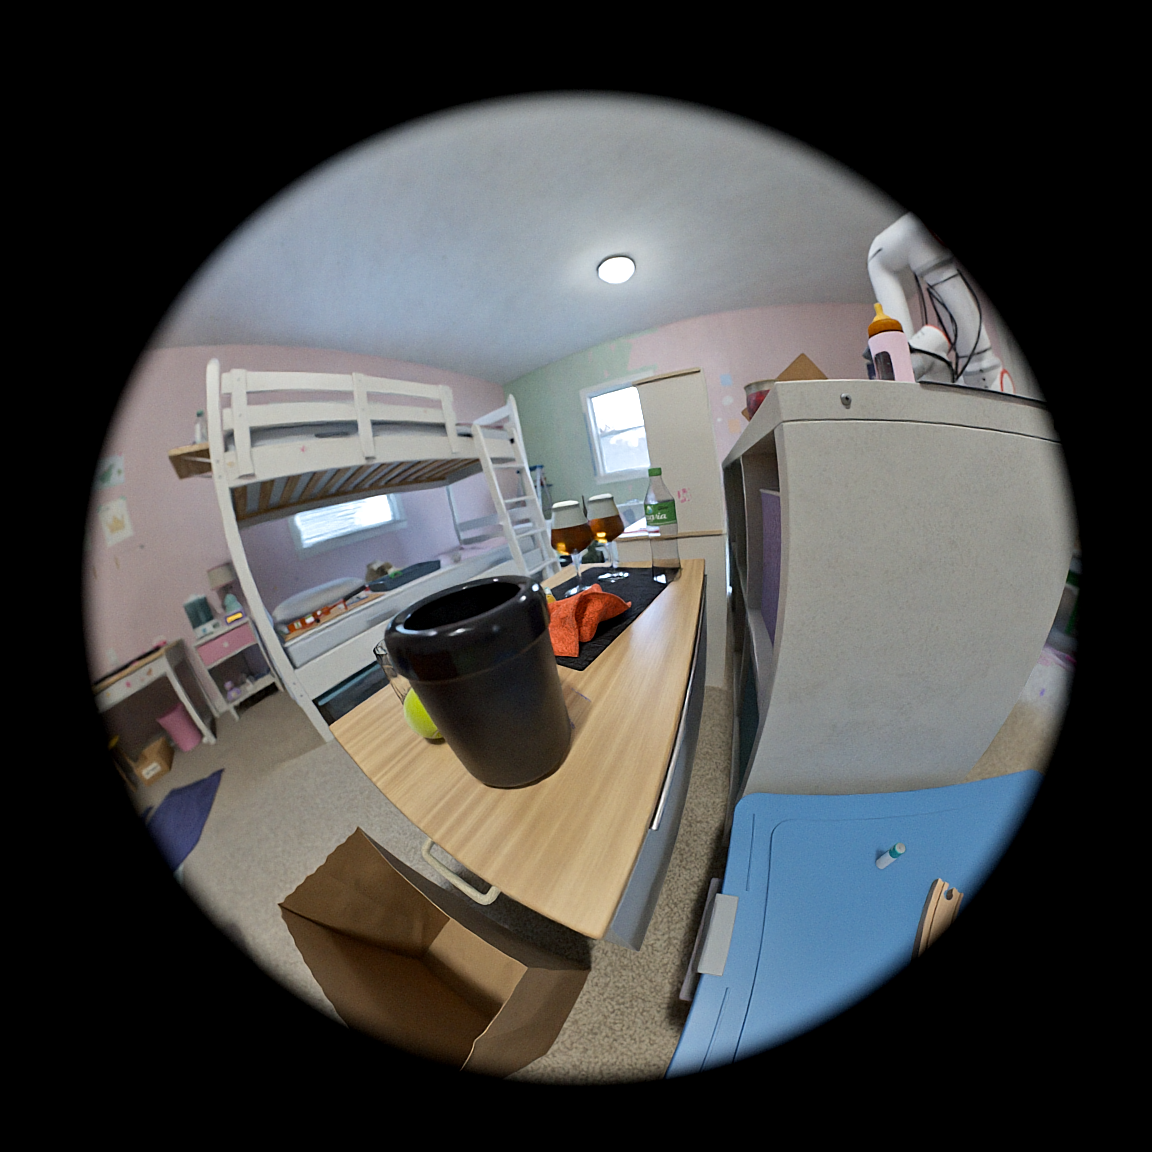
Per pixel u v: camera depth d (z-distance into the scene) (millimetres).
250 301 560
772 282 1496
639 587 598
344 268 800
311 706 792
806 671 234
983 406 68
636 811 167
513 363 3087
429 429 1371
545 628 189
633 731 245
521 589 196
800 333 1899
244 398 483
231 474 520
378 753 244
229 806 407
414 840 485
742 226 909
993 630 111
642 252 1332
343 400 1774
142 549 520
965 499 107
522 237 1077
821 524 187
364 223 555
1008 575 92
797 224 728
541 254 1284
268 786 553
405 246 859
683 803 474
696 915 287
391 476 1817
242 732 817
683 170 532
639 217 961
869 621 188
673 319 2401
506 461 2163
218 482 477
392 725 291
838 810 217
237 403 465
